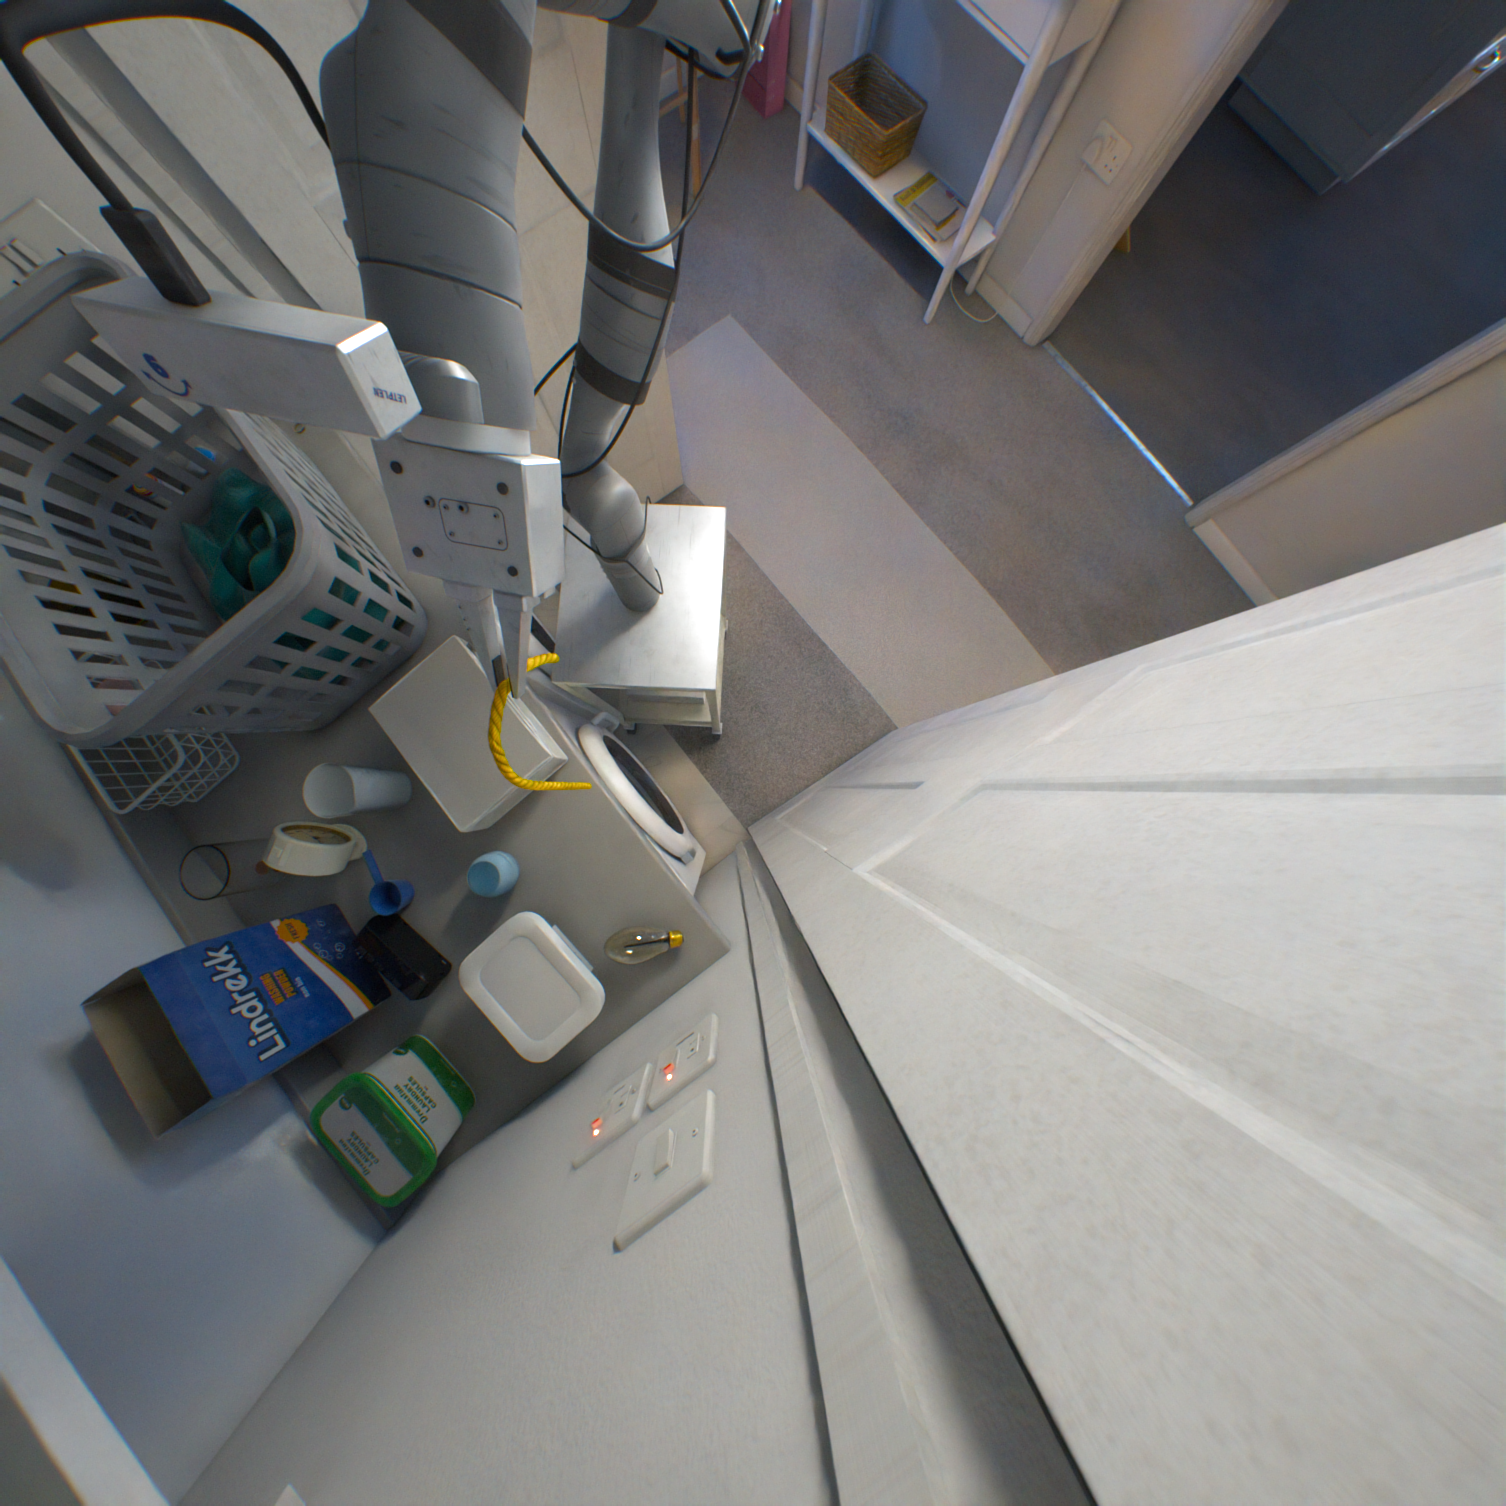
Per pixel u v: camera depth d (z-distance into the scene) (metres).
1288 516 1.385
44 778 0.552
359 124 0.133
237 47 0.439
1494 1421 0.061
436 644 0.669
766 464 1.635
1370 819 0.168
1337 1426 0.068
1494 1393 0.063
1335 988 0.127
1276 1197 0.096
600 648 0.852
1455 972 0.112
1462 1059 0.098
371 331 0.118
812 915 0.451
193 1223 0.421
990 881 0.310
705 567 0.862
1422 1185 0.089
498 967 0.558
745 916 0.747
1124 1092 0.136
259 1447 0.315
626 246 0.282
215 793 0.655
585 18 0.563
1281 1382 0.075
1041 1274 0.109
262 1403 0.369
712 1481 0.139
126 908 0.543
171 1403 0.344
